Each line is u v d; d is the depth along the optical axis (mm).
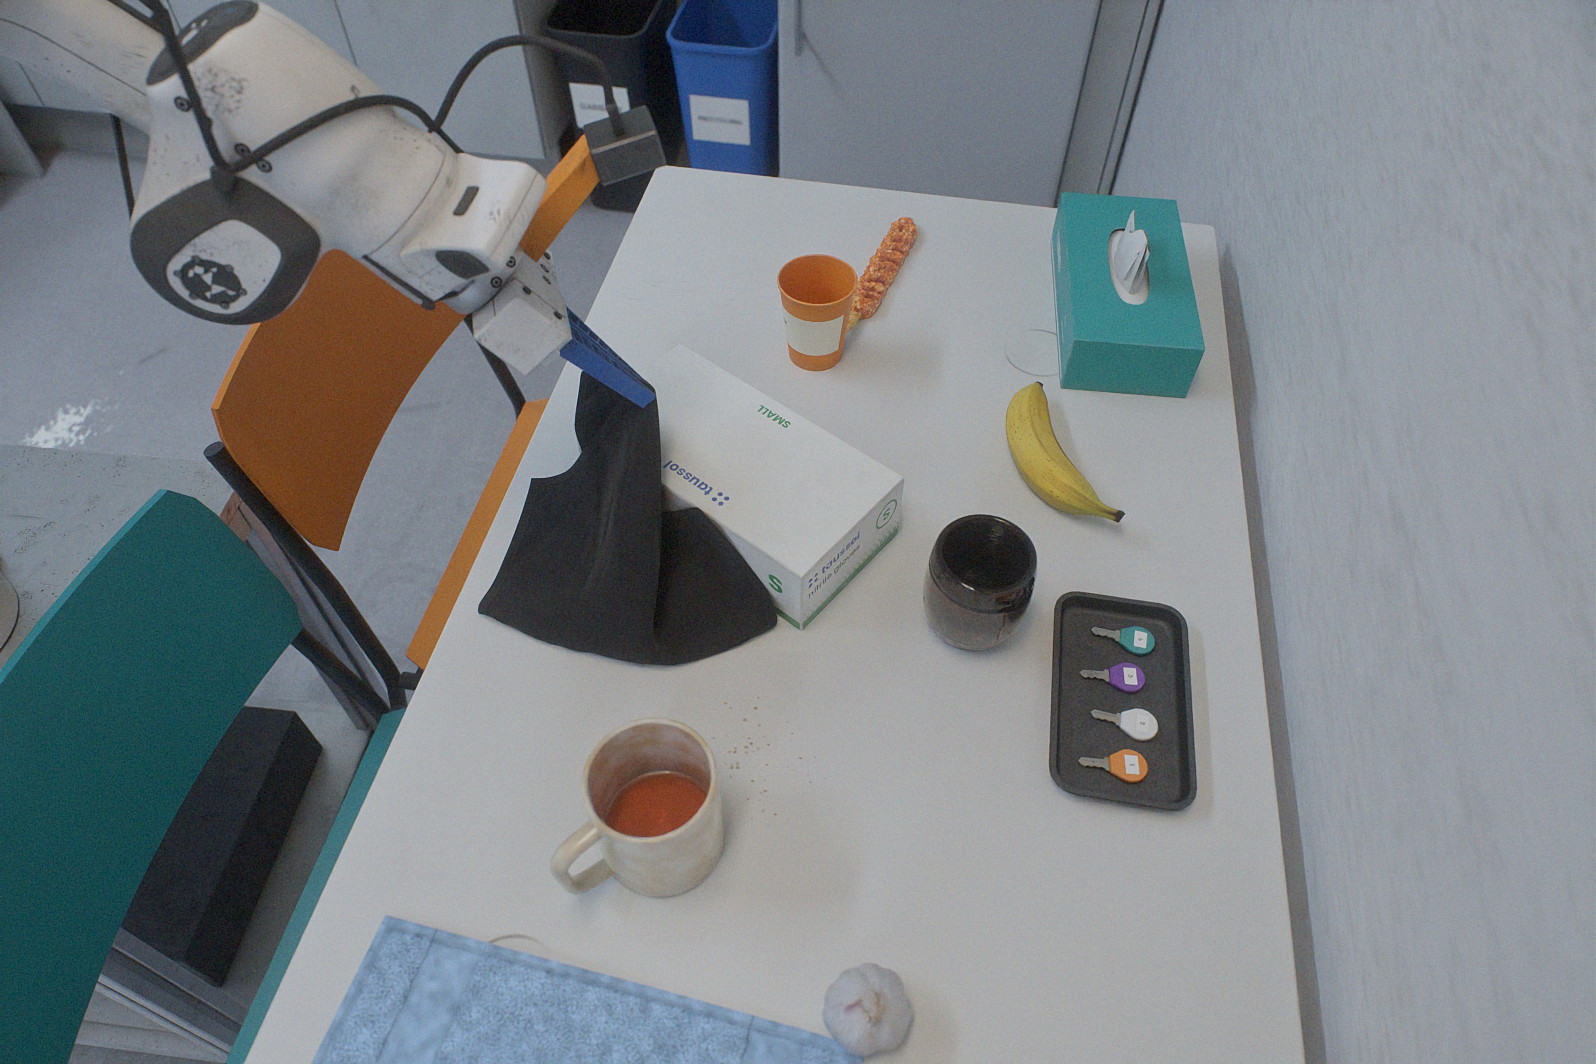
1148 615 811
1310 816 717
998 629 753
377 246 606
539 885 685
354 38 2089
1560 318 510
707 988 646
